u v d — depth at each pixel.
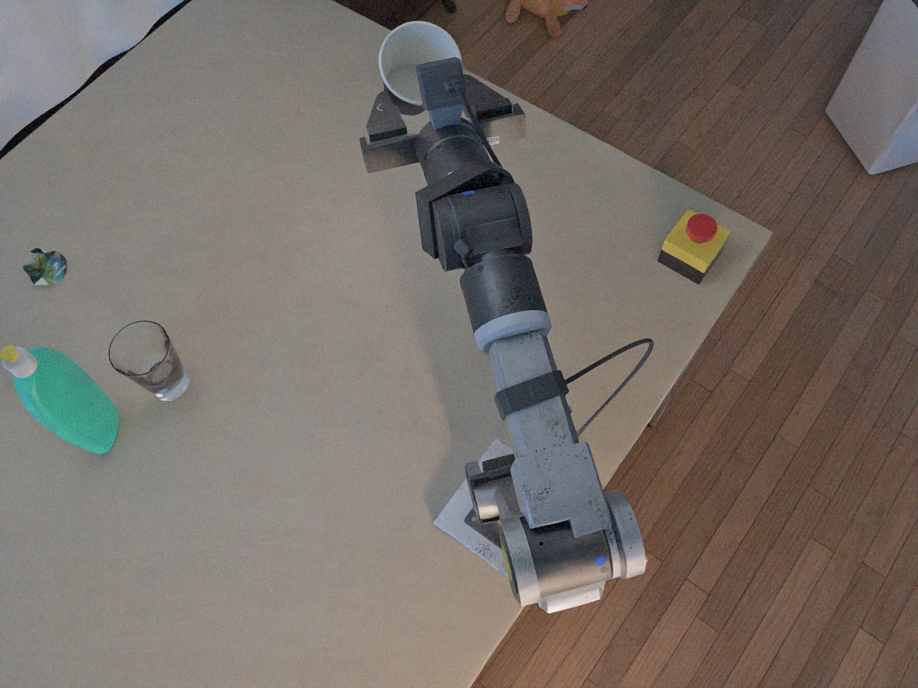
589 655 1.602
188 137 1.250
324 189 1.195
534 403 0.556
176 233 1.168
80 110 1.284
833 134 2.174
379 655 0.900
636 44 2.346
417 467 0.998
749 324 1.923
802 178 2.111
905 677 1.561
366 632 0.912
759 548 1.685
